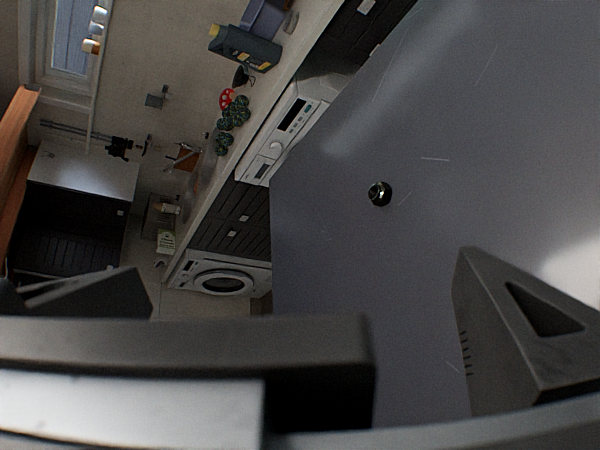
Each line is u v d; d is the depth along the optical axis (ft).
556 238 1.334
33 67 5.918
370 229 2.400
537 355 0.199
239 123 5.395
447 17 2.093
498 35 1.733
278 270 3.469
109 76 6.202
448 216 1.857
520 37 1.609
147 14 5.301
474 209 1.722
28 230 7.303
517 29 1.629
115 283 0.281
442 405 1.635
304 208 3.257
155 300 9.276
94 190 7.439
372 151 2.543
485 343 0.258
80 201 7.490
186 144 7.624
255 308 10.645
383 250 2.250
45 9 5.110
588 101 1.280
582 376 0.181
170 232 8.704
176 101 6.925
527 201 1.479
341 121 2.990
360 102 2.794
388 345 2.044
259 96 5.020
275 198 3.863
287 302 3.192
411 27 2.395
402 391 1.874
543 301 0.240
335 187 2.876
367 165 2.564
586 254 1.214
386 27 4.008
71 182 7.233
